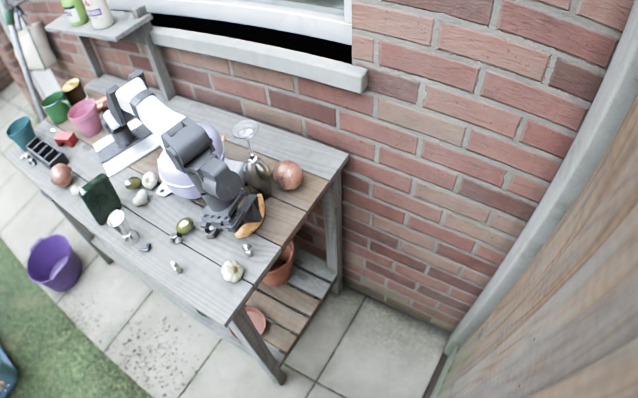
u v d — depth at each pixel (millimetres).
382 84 819
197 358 1530
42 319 1654
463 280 1195
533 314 622
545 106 633
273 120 1123
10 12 1182
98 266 1846
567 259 540
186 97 1281
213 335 1594
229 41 941
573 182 603
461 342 1308
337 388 1424
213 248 869
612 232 403
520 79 627
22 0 1414
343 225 1347
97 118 1156
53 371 1480
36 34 1426
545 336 504
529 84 622
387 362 1474
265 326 1355
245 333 918
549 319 513
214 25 1017
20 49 1308
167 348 1561
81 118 1094
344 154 1027
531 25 541
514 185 812
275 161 1028
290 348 1331
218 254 858
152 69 1263
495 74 650
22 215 2118
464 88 712
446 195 963
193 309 1436
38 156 1071
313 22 881
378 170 1039
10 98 3167
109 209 925
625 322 282
